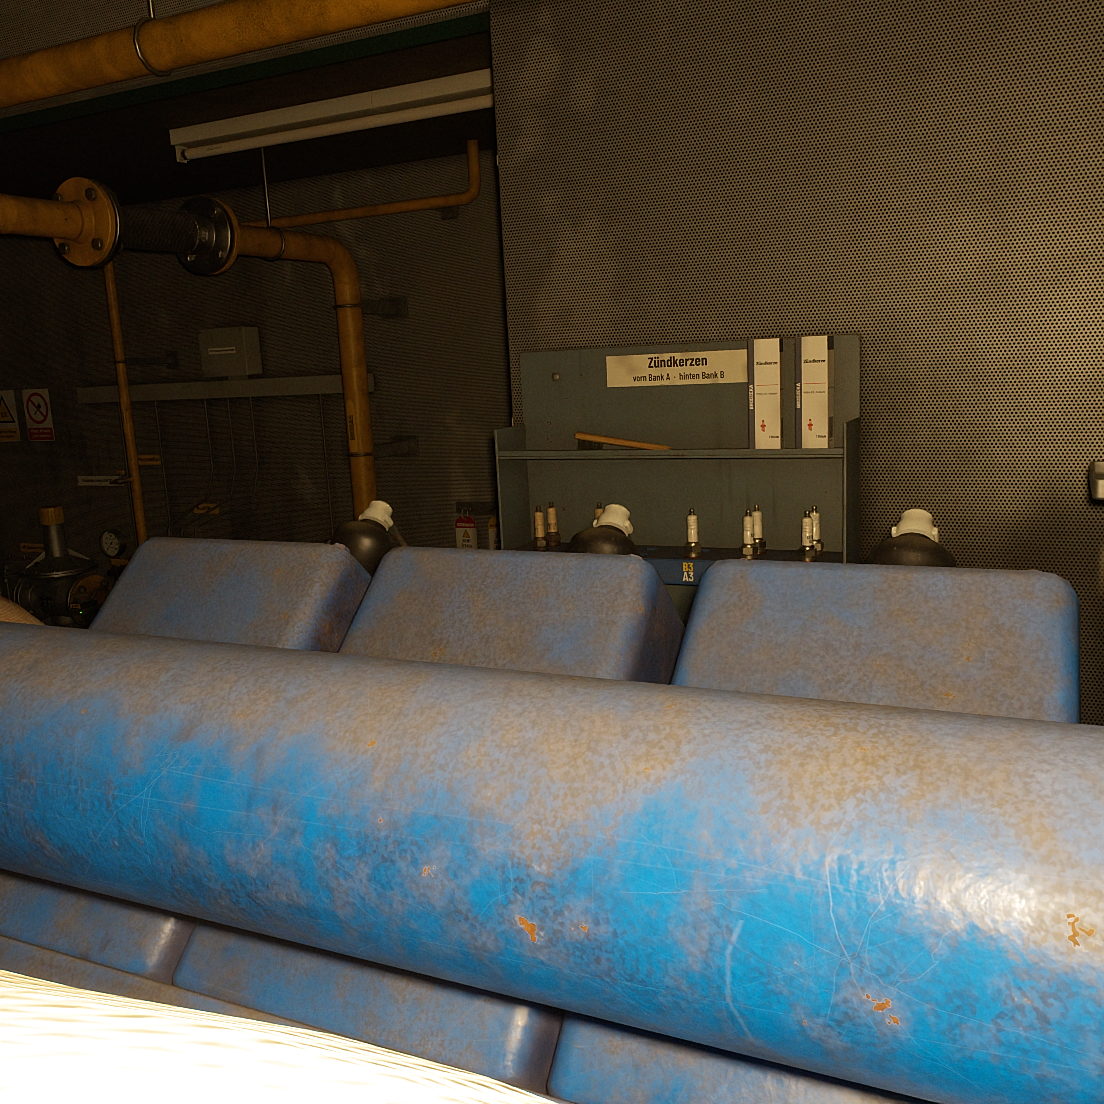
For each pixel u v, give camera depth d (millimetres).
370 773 405
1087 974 291
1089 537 1313
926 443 1376
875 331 1378
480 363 3223
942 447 1369
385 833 395
